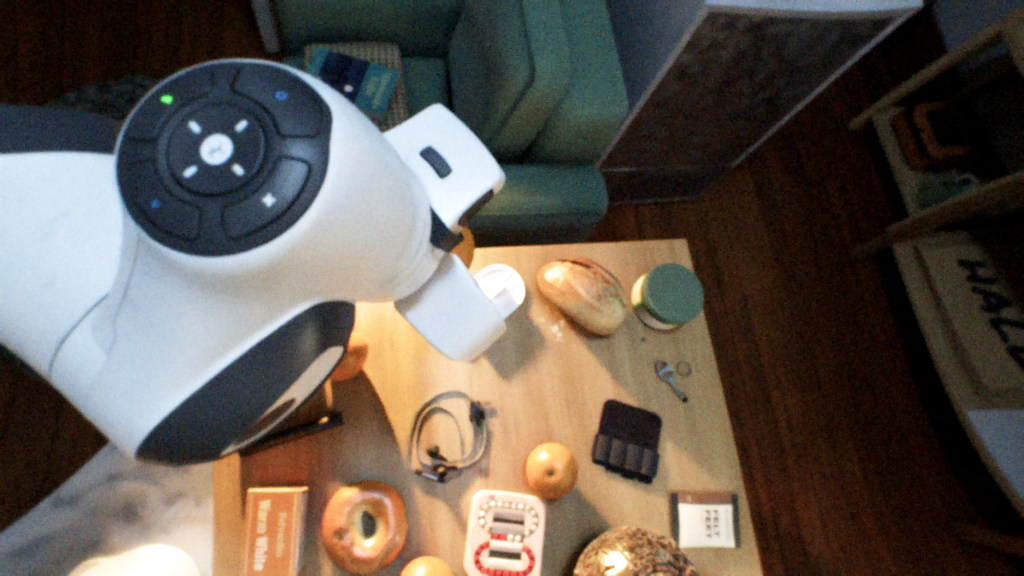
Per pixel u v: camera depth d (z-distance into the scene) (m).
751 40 1.053
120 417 0.196
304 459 0.692
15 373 1.299
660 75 1.126
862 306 1.851
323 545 0.666
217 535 0.646
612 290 0.768
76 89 1.547
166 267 0.167
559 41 0.916
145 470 0.731
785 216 1.904
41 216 0.201
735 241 1.828
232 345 0.196
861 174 2.047
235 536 0.649
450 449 0.731
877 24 1.064
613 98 0.952
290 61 1.239
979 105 2.001
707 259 1.783
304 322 0.210
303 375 0.224
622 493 0.757
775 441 1.628
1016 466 1.549
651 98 1.204
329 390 0.724
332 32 1.223
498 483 0.729
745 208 1.880
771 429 1.638
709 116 1.315
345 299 0.240
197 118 0.166
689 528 0.751
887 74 2.259
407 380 0.748
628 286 0.861
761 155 1.971
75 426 1.285
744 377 1.674
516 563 0.686
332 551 0.637
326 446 0.702
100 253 0.201
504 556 0.702
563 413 0.776
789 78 1.200
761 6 0.965
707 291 1.745
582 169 1.086
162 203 0.160
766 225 1.875
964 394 1.600
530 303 0.819
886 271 1.922
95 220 0.205
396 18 1.206
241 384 0.203
